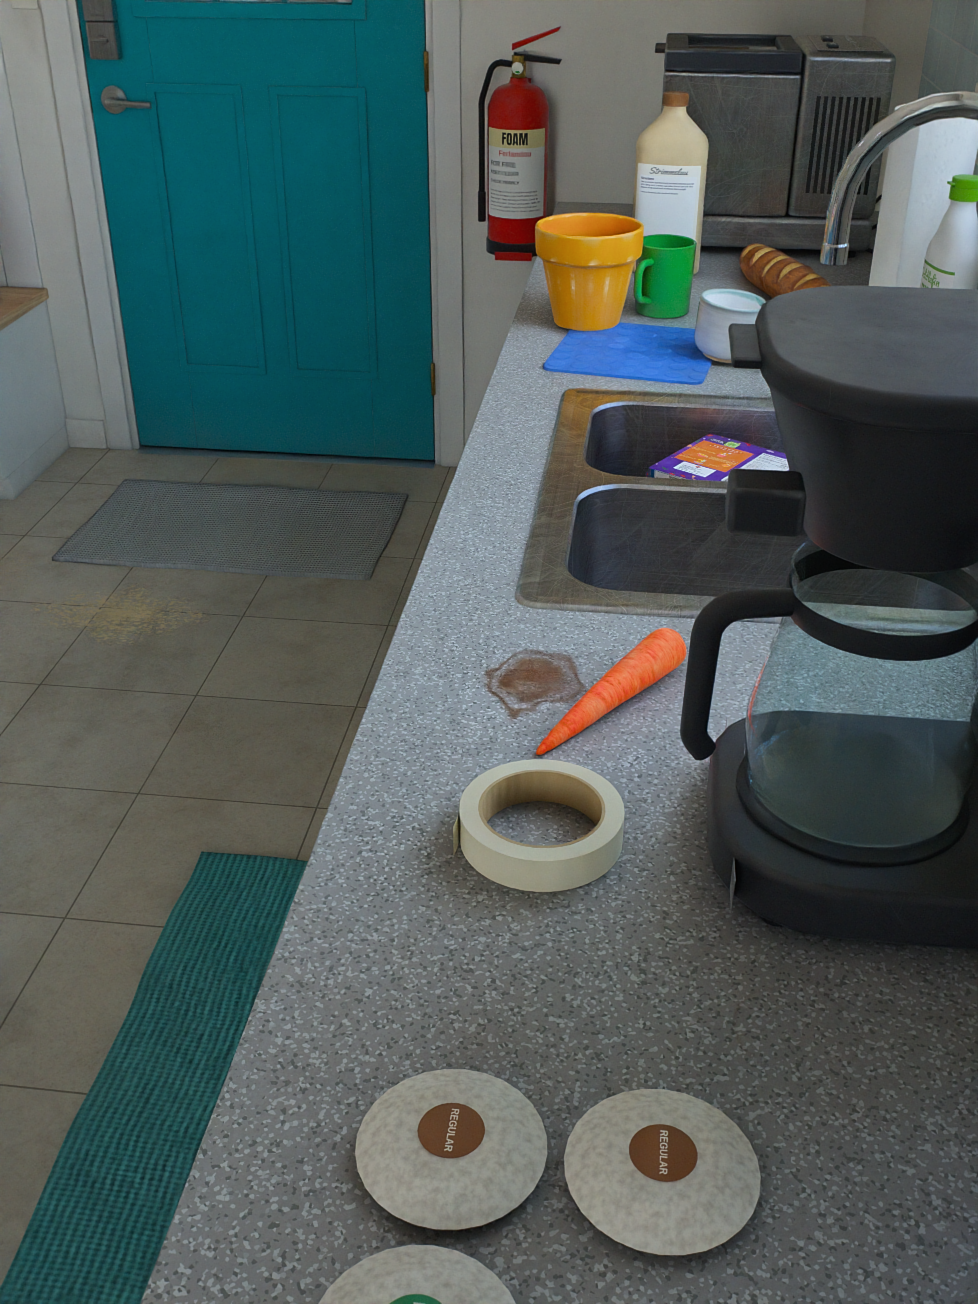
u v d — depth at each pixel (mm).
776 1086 668
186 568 3133
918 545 662
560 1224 599
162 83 3264
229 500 3456
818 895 737
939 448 614
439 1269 564
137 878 2176
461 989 725
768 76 1960
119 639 2850
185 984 1956
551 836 840
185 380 3659
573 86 3147
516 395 1541
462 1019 706
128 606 2977
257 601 2999
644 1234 584
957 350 642
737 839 772
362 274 3445
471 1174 603
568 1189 615
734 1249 589
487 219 3221
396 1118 631
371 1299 551
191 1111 1761
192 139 3324
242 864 2190
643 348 1682
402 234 3379
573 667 1016
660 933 763
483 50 3131
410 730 942
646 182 1928
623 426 1529
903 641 692
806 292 730
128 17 3196
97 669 2743
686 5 3029
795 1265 582
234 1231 596
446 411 3591
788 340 656
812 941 758
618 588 1362
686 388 1563
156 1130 1734
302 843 2255
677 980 731
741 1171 610
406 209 3346
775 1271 580
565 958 746
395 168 3298
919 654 696
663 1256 586
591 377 1596
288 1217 602
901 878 742
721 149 2020
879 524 659
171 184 3388
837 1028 701
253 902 2113
